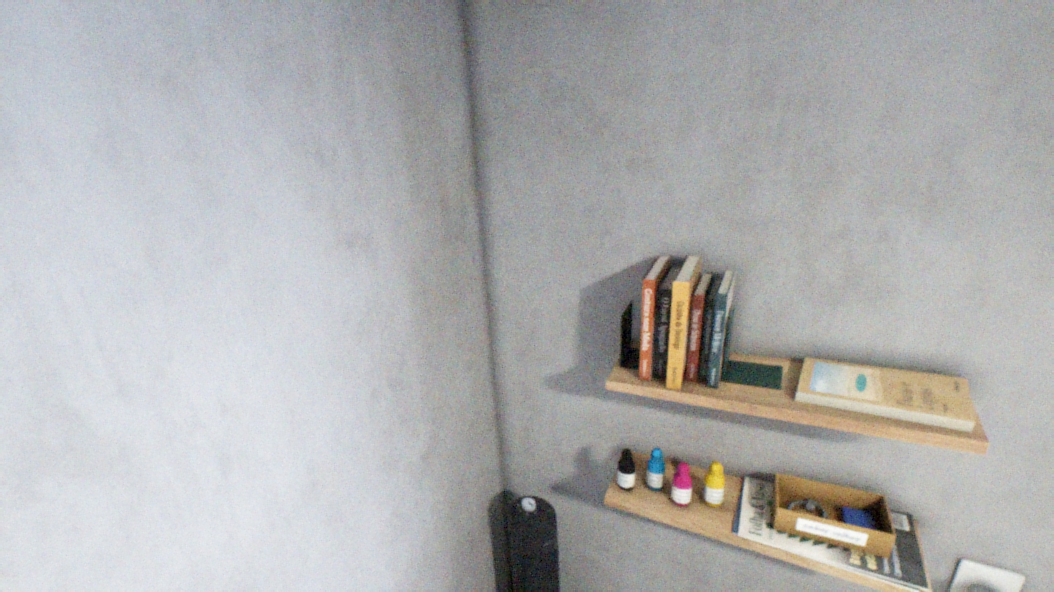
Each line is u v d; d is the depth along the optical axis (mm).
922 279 882
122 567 684
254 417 833
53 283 578
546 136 1176
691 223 1066
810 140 899
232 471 811
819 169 907
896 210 867
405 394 1181
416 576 1325
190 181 695
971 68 757
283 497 907
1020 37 719
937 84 783
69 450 613
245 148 758
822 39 840
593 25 1031
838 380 932
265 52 765
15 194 539
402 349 1149
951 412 808
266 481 871
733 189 997
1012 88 741
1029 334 830
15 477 571
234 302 775
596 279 1240
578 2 1031
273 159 801
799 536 1036
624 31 1003
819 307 988
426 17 1071
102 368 632
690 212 1059
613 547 1544
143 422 683
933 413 813
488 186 1318
